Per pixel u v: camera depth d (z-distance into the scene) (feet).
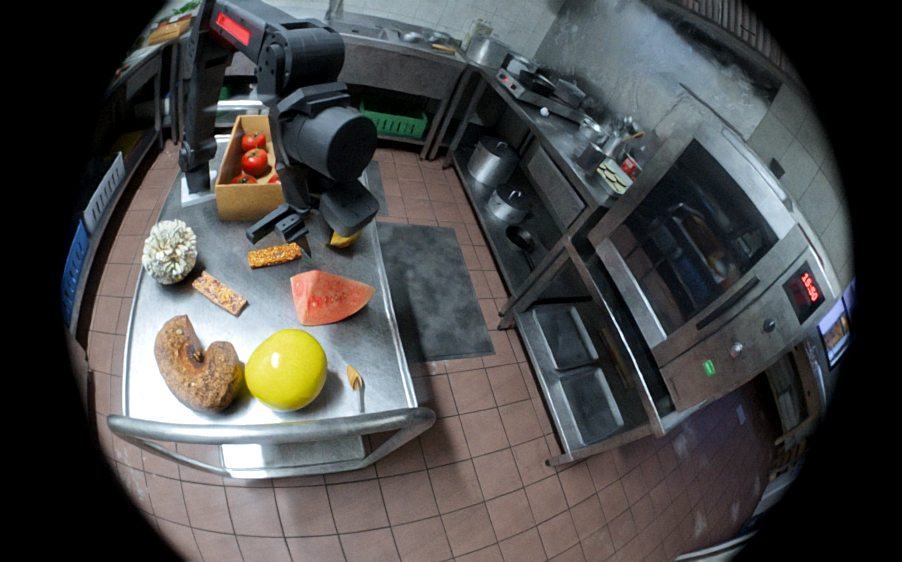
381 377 1.609
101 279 2.910
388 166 7.531
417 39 5.773
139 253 3.605
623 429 4.488
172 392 0.938
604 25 5.594
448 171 8.385
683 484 4.815
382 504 3.253
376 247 2.132
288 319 1.589
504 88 5.736
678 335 2.776
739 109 3.315
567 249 4.117
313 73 0.751
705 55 3.597
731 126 3.440
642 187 3.187
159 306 1.254
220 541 1.986
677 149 2.727
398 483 3.506
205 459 2.618
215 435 0.822
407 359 4.681
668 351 2.867
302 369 1.164
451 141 8.163
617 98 5.702
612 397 4.689
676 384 2.728
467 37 6.964
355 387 1.512
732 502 4.732
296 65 0.678
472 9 6.558
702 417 6.336
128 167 3.621
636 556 3.496
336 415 1.393
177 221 1.342
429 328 5.158
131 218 3.802
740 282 2.173
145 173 4.451
